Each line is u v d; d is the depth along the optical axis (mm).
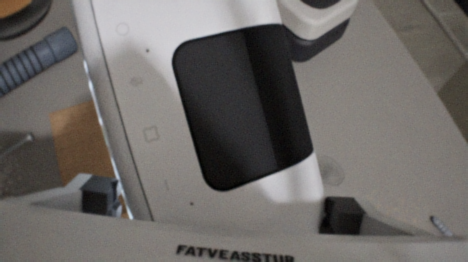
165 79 103
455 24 831
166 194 104
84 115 262
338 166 273
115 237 71
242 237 77
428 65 992
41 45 265
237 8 110
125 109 99
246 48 112
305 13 273
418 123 301
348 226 118
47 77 279
